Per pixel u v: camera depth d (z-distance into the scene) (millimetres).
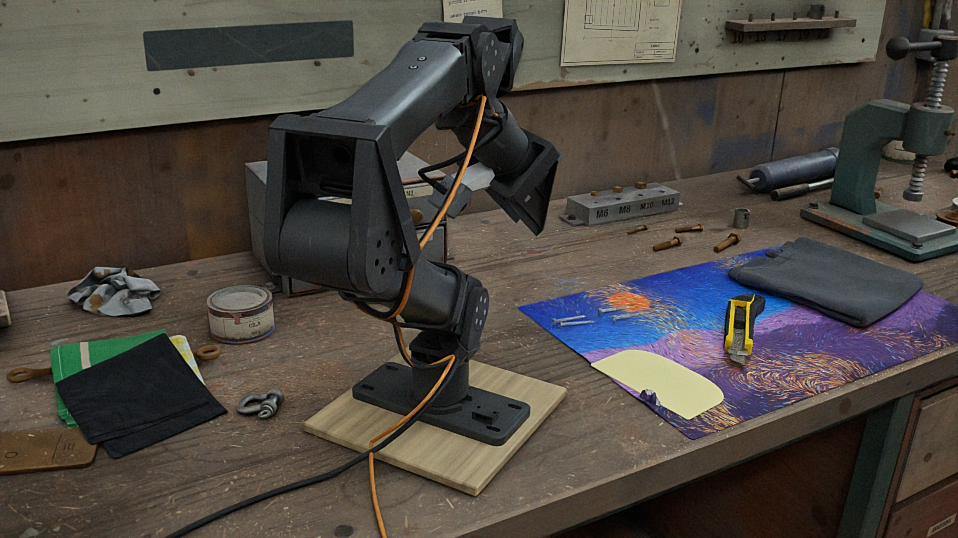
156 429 870
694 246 1394
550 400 926
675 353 1051
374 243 604
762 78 1805
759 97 1821
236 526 741
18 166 1152
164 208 1276
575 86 1570
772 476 1412
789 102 1874
